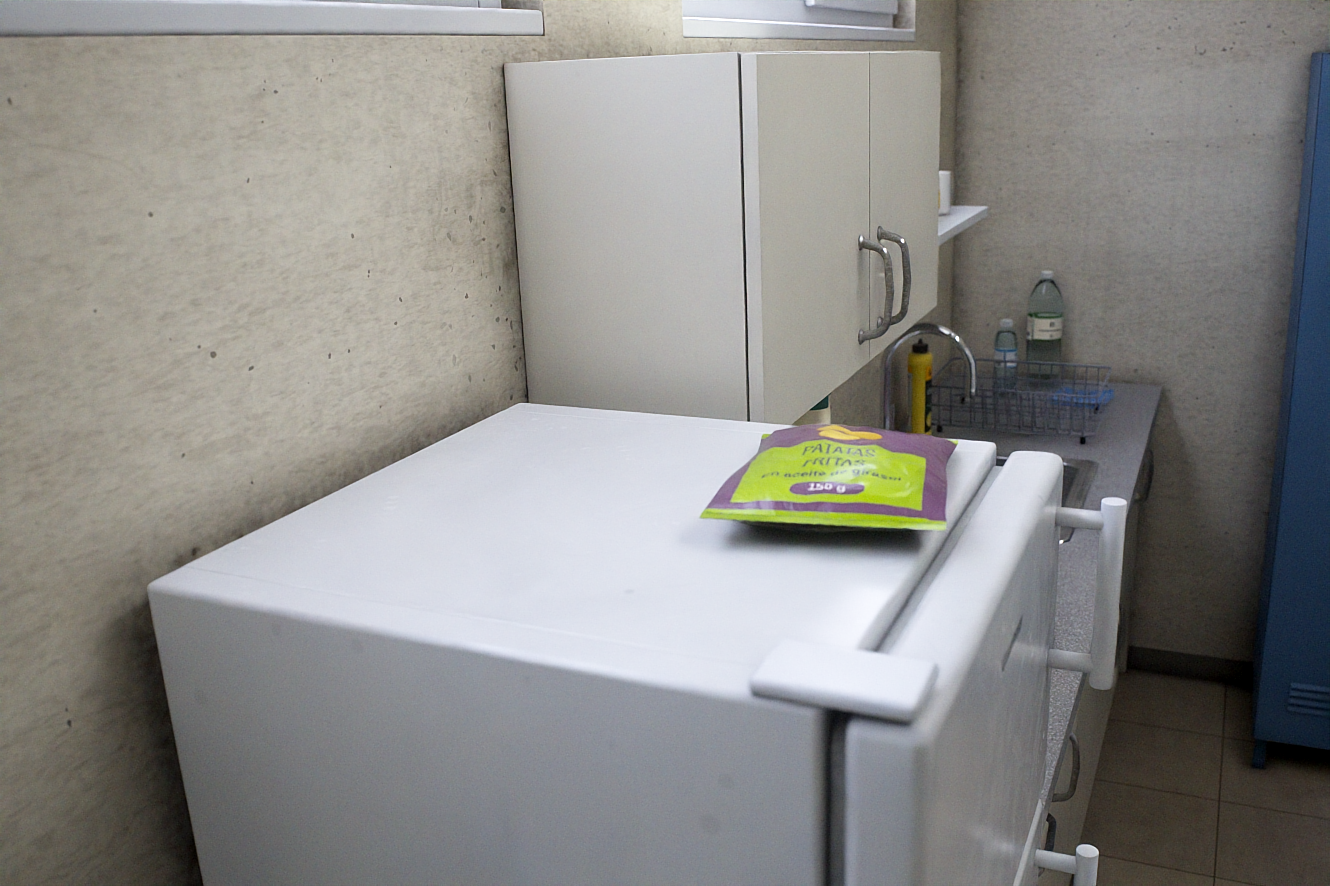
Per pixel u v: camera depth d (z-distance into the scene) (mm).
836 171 1512
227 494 1038
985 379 3590
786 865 744
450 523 1023
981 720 835
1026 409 3268
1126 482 2681
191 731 948
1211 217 3279
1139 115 3284
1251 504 3441
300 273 1098
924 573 927
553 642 801
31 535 864
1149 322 3423
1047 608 1128
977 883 890
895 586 864
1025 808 1115
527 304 1435
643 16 1665
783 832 738
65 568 893
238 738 926
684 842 772
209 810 967
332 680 865
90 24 873
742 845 753
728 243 1309
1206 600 3569
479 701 811
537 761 805
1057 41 3319
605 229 1365
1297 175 3161
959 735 762
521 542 975
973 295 3611
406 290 1241
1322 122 2671
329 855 920
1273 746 3264
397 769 862
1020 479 1081
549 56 1452
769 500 949
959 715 755
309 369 1119
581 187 1363
